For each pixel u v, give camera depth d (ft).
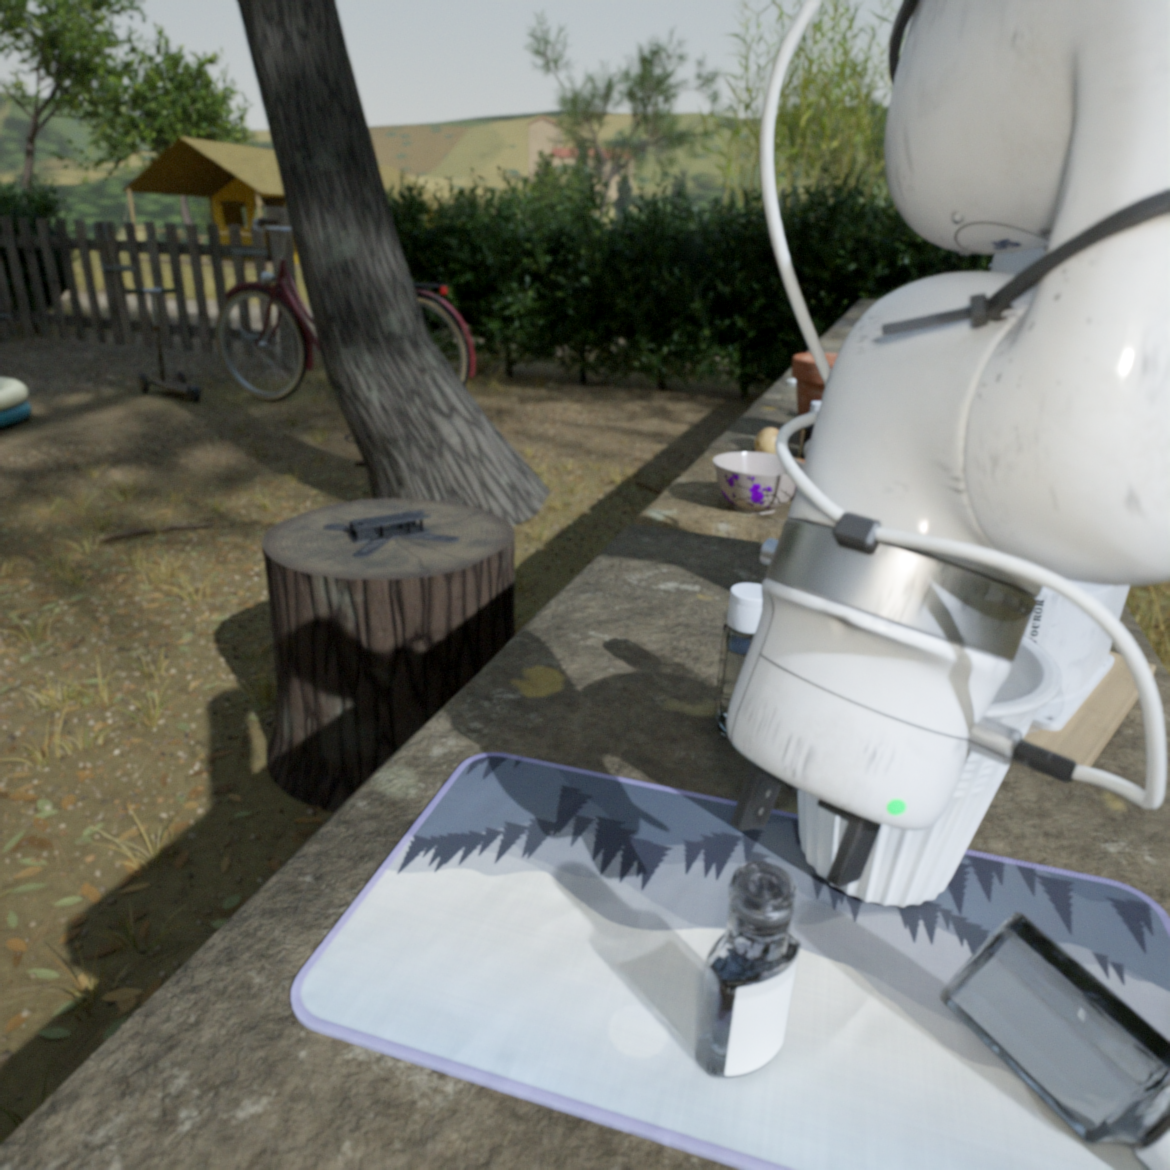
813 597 0.774
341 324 9.089
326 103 8.815
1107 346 0.570
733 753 1.502
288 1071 0.904
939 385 0.697
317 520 5.402
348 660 4.694
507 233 19.181
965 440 0.666
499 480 9.860
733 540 2.599
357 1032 0.941
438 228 19.275
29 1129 0.836
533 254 19.469
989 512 0.668
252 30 8.784
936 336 0.720
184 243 20.354
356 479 11.704
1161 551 0.602
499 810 1.317
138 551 8.534
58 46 92.933
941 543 0.689
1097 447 0.585
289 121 8.755
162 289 16.850
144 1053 0.917
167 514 10.007
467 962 1.038
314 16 8.798
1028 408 0.613
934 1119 0.869
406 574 4.587
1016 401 0.622
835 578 0.760
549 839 1.257
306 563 4.690
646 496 11.462
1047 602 1.528
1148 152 0.552
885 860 1.104
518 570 8.420
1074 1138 0.855
